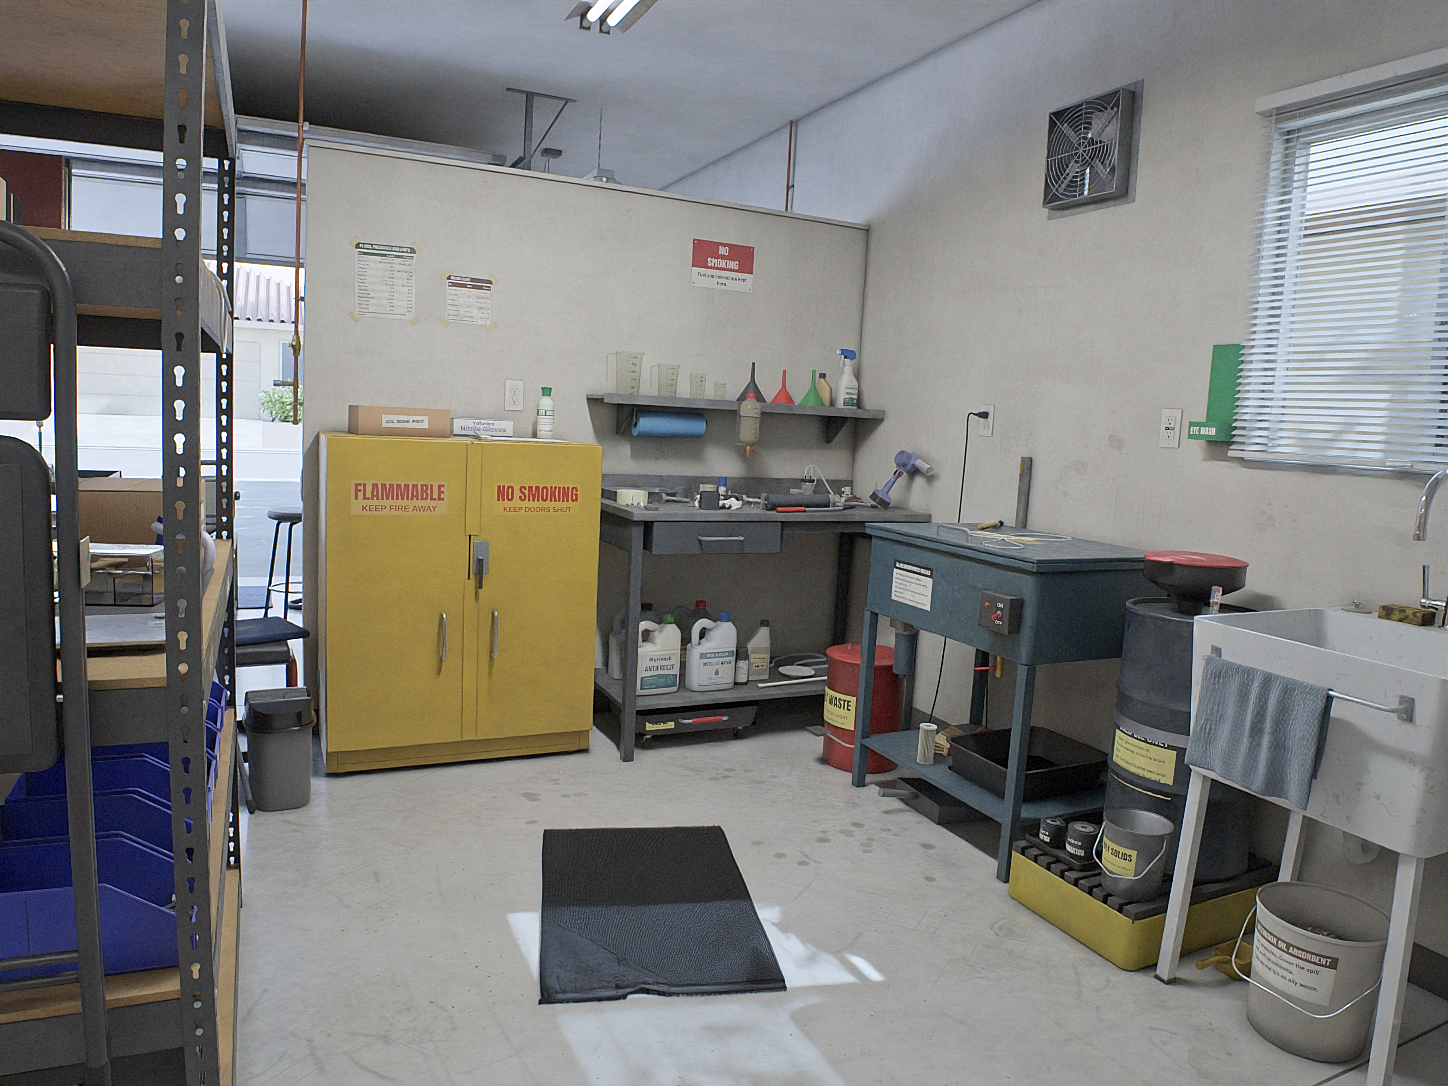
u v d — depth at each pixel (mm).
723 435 4060
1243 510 2597
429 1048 1810
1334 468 2362
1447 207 2162
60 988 1121
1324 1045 1866
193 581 1092
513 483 3200
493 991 2011
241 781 3030
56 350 954
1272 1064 1865
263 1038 1798
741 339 4037
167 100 1016
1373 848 2014
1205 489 2707
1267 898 2062
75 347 966
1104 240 3030
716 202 3895
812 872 2648
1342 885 2333
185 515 1080
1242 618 2145
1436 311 2100
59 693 997
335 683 3036
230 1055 1599
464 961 2116
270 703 2811
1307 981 1867
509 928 2268
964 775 2942
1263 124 2518
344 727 3065
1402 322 2169
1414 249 2156
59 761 1514
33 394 944
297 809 2852
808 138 4689
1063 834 2510
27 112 1909
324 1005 1918
